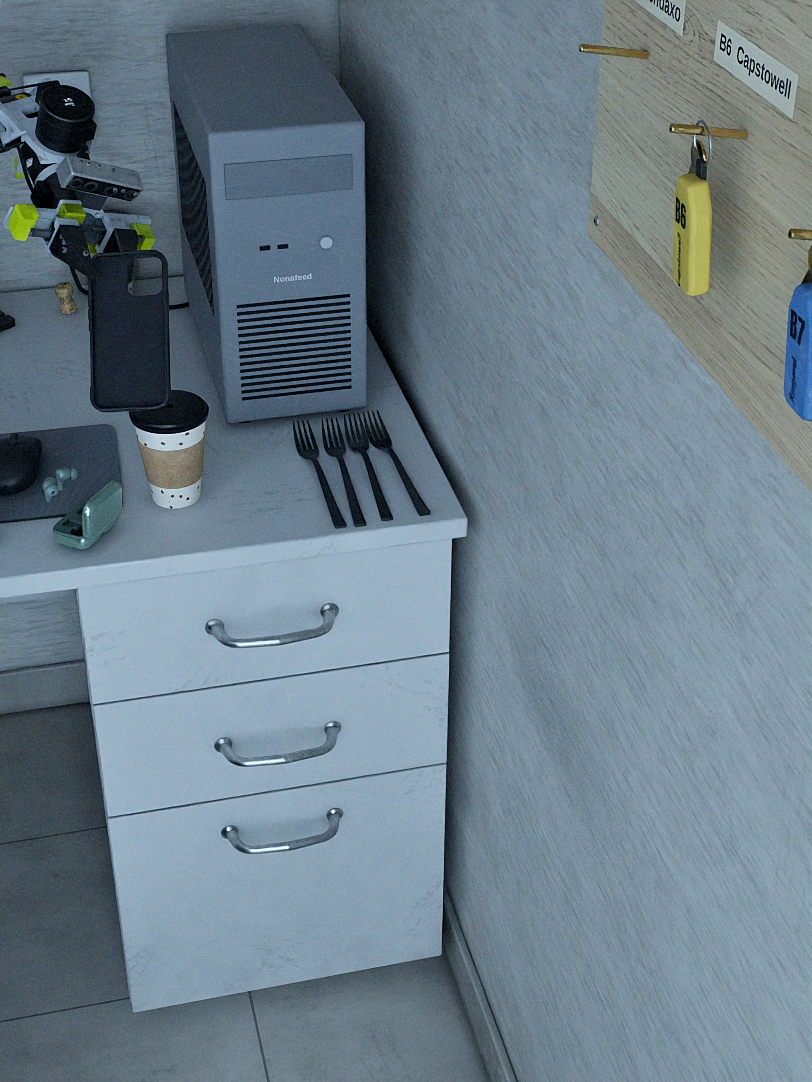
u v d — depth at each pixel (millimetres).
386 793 1957
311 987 2134
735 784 1143
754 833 1121
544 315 1434
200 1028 2076
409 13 1764
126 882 1933
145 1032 2071
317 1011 2100
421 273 1866
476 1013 2038
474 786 1939
